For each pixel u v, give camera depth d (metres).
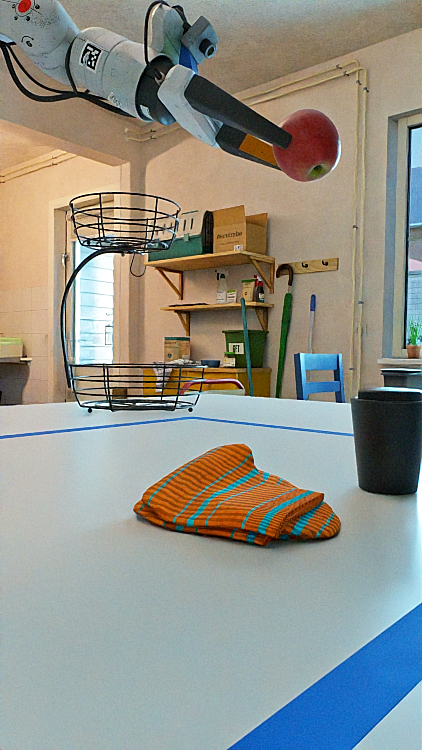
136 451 0.708
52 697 0.201
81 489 0.507
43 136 3.819
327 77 3.358
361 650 0.235
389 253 3.203
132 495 0.488
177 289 4.089
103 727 0.185
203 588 0.296
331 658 0.229
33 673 0.215
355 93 3.248
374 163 3.183
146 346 4.377
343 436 0.866
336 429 0.948
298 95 3.485
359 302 3.208
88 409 1.150
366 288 3.228
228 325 3.864
